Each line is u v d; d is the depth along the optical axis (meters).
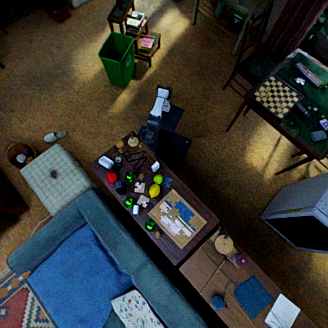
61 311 1.635
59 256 1.753
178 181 1.555
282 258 2.157
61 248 1.774
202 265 1.452
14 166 2.245
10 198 2.082
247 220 2.276
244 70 2.343
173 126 1.728
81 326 1.604
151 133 1.267
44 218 2.278
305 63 2.042
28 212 2.297
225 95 2.768
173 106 1.787
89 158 2.492
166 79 2.844
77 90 2.787
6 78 2.845
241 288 1.404
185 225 1.449
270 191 2.374
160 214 1.477
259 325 1.342
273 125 1.925
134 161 1.602
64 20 3.172
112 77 2.663
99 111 2.689
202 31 3.114
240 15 2.627
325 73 2.006
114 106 2.712
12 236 2.219
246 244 2.200
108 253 1.806
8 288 2.064
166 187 1.541
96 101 2.735
